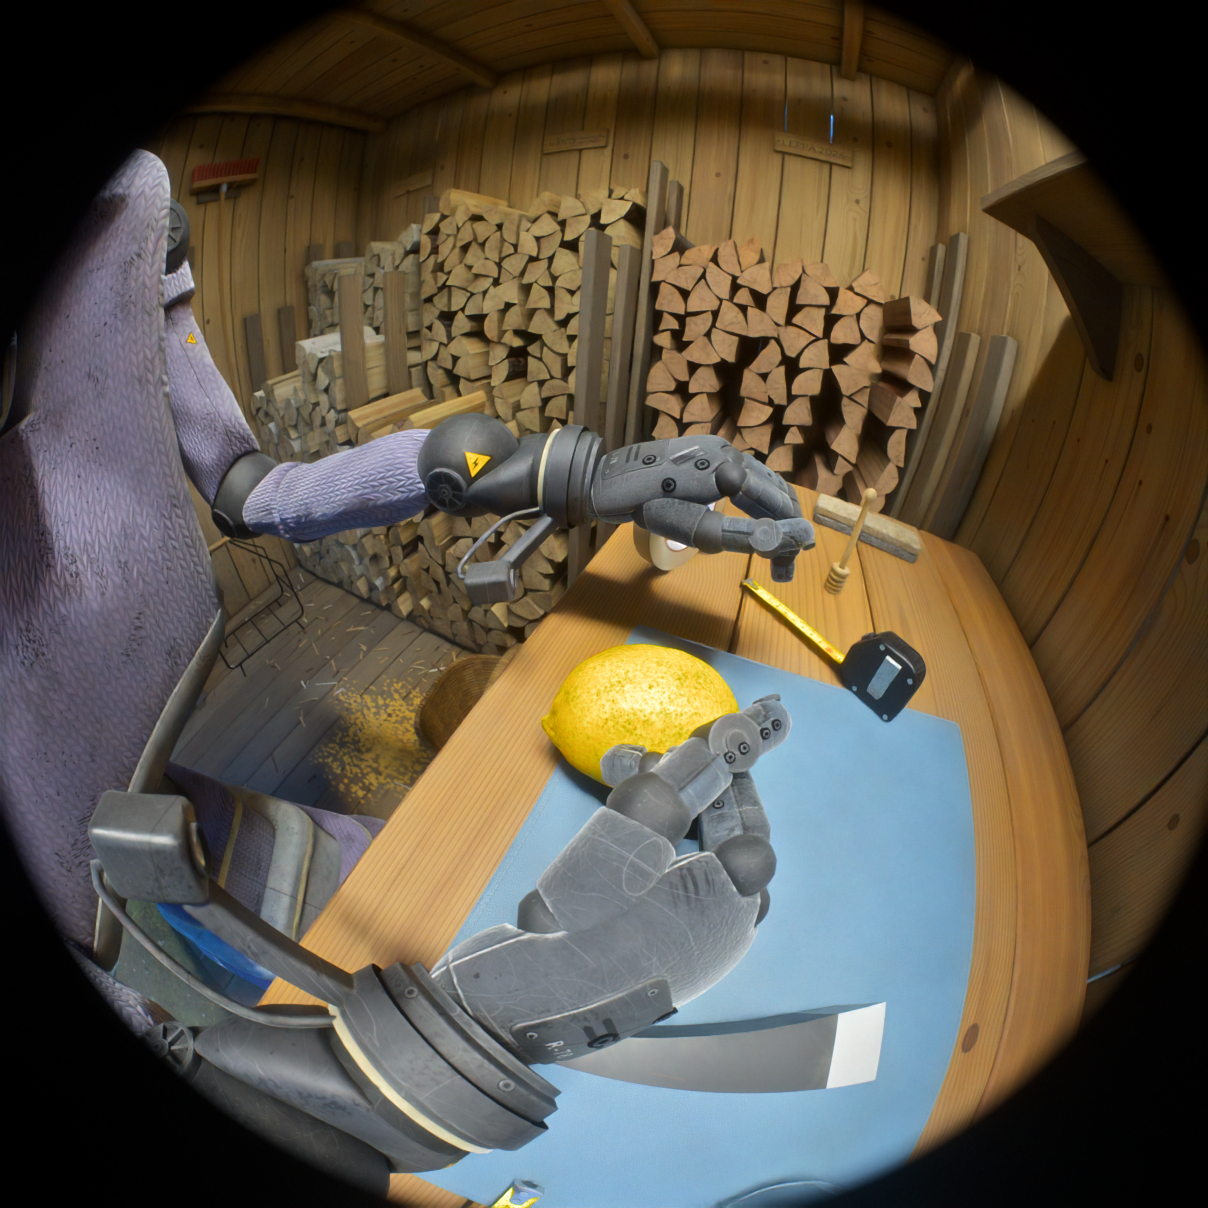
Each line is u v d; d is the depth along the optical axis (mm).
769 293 739
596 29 347
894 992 100
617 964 66
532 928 75
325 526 285
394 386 1094
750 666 283
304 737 1021
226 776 832
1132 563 155
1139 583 143
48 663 58
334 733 1058
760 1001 114
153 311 95
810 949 132
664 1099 75
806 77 380
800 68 358
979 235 371
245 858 273
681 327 872
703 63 453
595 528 1241
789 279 677
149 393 121
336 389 923
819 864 170
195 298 668
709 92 541
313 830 392
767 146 629
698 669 187
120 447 109
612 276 821
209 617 225
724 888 81
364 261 970
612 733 169
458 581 1144
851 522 458
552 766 219
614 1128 61
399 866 160
